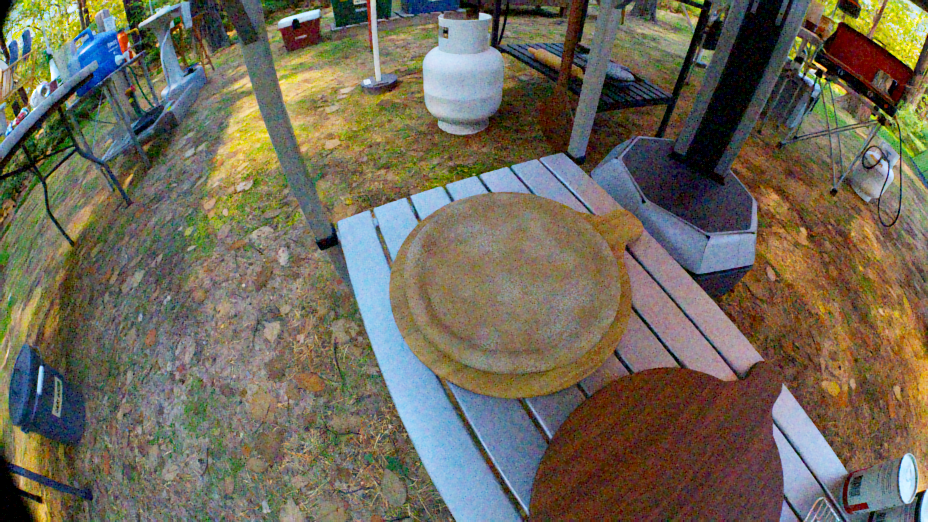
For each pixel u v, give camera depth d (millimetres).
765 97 564
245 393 486
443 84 1007
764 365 351
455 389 321
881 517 152
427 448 274
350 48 1986
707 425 297
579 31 1529
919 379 623
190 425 382
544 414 315
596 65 485
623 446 280
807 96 1787
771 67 515
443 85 1010
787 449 284
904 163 3555
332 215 862
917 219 1732
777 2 415
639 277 453
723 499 236
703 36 1813
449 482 254
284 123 283
